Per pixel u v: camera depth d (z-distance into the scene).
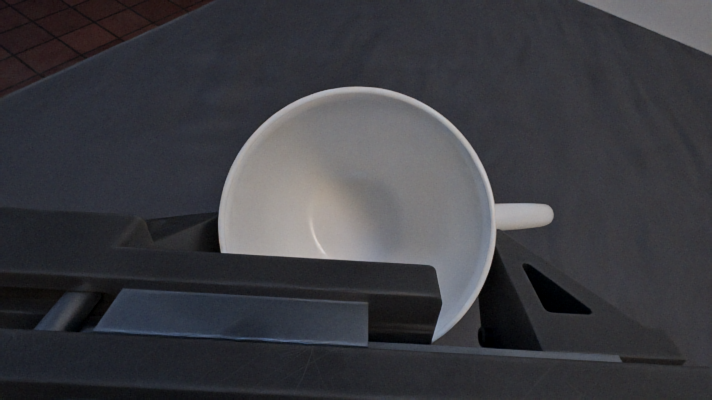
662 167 0.359
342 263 0.064
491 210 0.104
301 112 0.108
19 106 0.316
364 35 0.430
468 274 0.113
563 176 0.338
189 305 0.058
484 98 0.389
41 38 1.448
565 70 0.434
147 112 0.327
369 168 0.195
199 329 0.055
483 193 0.106
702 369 0.051
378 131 0.156
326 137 0.161
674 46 0.492
